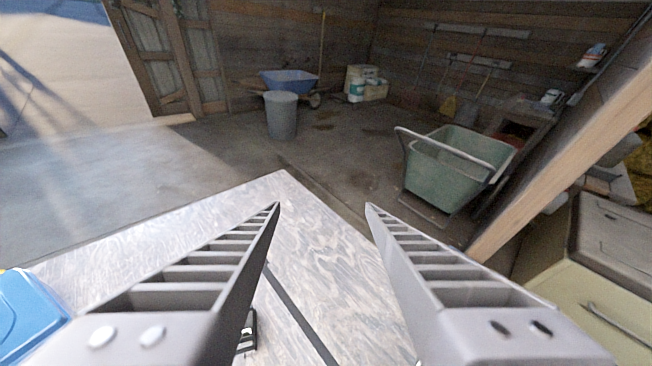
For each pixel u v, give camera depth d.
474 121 3.769
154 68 2.799
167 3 2.394
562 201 1.762
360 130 3.550
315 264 0.631
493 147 2.072
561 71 2.921
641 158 2.129
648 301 0.897
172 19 2.486
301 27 3.535
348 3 3.902
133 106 3.336
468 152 2.236
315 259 0.644
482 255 1.177
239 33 2.978
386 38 4.543
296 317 0.514
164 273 0.071
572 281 1.054
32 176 1.897
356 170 2.543
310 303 0.542
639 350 0.967
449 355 0.053
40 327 0.376
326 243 0.695
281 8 3.178
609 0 2.481
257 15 3.015
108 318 0.052
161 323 0.052
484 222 1.788
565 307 1.115
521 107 2.459
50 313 0.393
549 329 0.053
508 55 3.248
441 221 1.991
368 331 0.507
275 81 3.055
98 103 3.282
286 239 0.691
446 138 2.331
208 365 0.050
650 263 0.973
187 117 3.228
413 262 0.085
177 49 2.651
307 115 3.848
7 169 1.934
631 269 0.932
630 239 1.089
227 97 3.385
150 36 2.624
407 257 0.081
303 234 0.714
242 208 0.780
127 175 2.038
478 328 0.053
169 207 1.776
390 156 2.922
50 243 1.423
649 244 1.074
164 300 0.064
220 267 0.073
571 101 1.878
